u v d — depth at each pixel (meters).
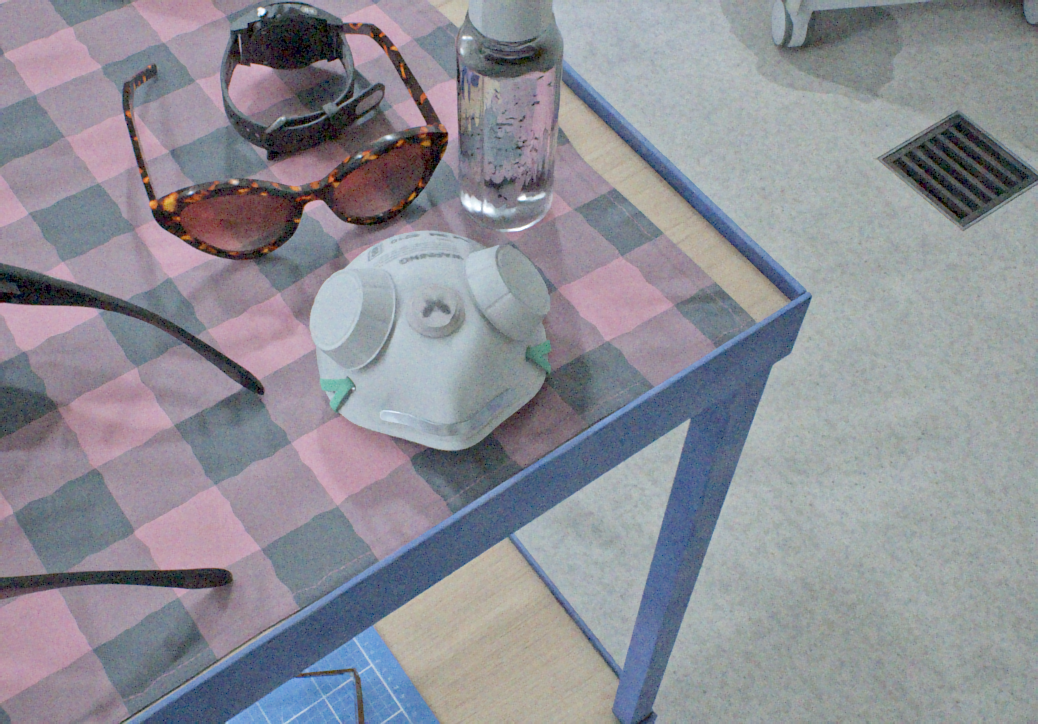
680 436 1.486
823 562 1.401
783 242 1.655
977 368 1.552
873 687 1.325
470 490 0.540
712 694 1.315
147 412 0.558
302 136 0.632
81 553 0.520
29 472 0.540
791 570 1.395
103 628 0.503
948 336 1.577
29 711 0.484
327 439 0.553
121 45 0.685
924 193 1.710
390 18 0.703
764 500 1.442
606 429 0.552
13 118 0.653
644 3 1.906
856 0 1.766
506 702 1.126
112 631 0.502
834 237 1.662
